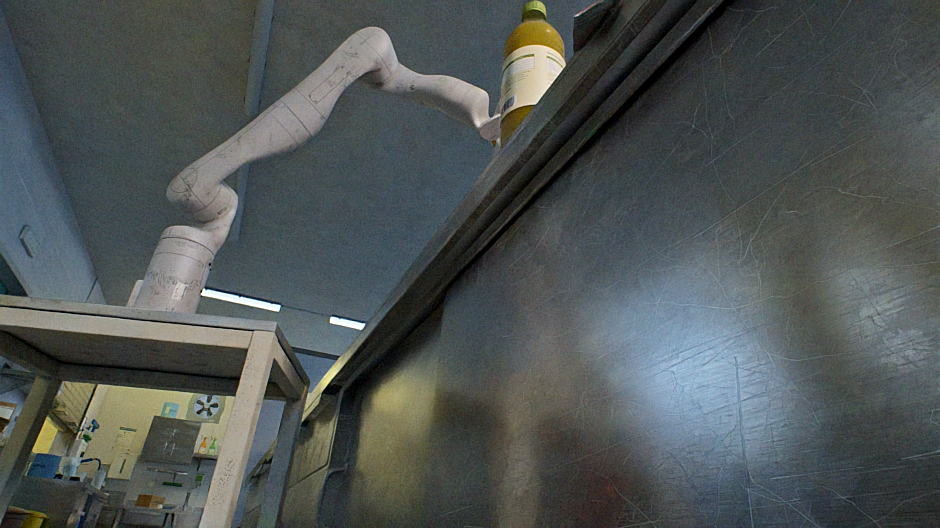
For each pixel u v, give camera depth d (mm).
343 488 1119
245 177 4027
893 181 231
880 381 215
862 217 239
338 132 3642
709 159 339
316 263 5288
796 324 255
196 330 781
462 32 2901
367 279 5517
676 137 375
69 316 772
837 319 238
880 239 230
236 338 782
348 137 3678
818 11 291
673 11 395
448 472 586
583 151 494
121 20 2974
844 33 273
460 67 3104
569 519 373
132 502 7400
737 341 283
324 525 1121
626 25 401
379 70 1088
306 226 4706
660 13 397
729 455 270
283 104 1039
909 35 241
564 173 517
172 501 7605
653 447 318
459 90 1044
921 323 207
